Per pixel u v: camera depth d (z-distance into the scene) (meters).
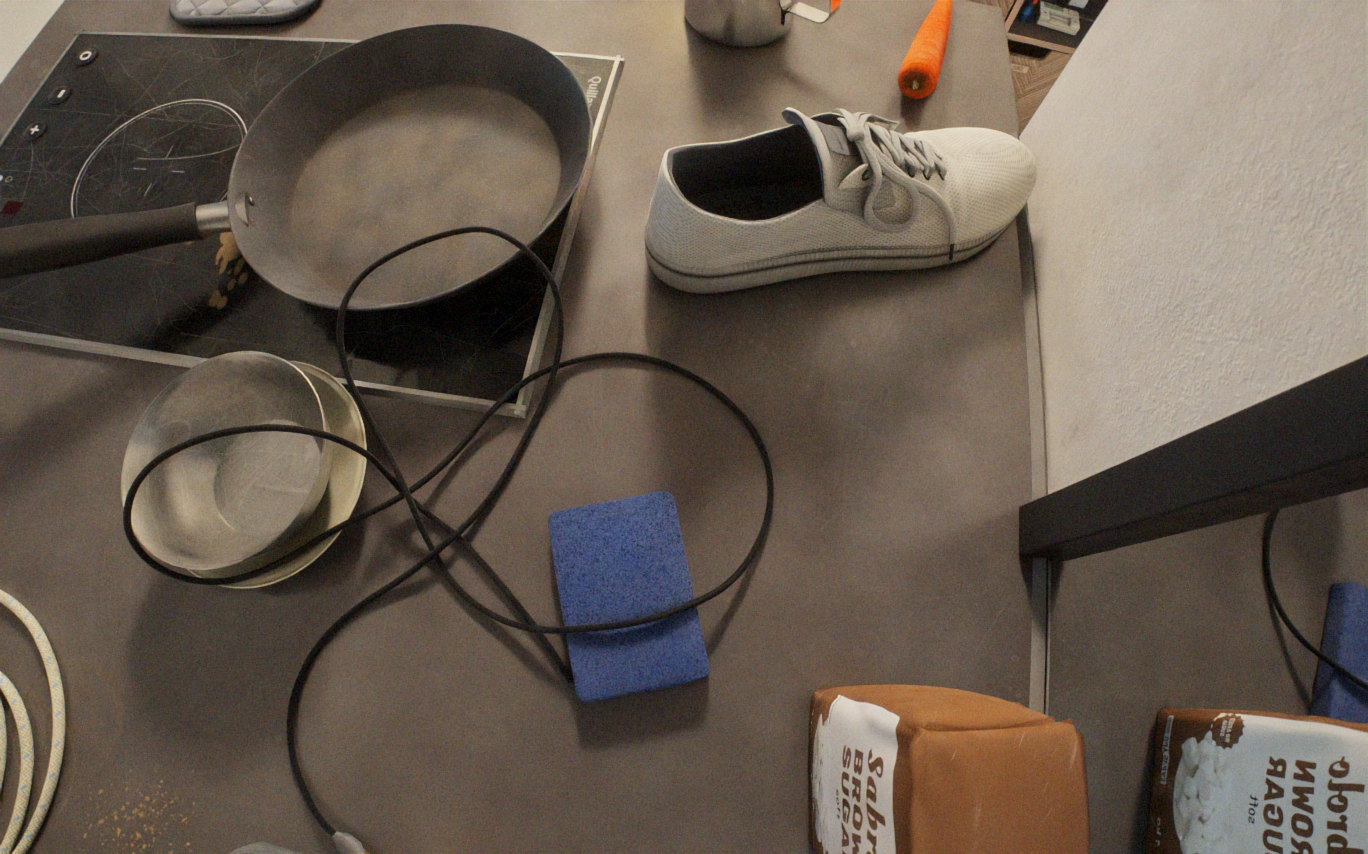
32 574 0.313
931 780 0.173
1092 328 0.332
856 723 0.228
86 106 0.423
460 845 0.285
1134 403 0.288
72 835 0.272
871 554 0.342
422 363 0.361
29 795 0.274
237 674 0.304
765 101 0.445
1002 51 0.481
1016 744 0.175
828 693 0.287
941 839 0.168
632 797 0.297
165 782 0.284
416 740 0.300
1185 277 0.259
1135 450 0.282
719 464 0.354
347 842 0.274
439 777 0.295
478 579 0.328
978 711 0.194
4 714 0.288
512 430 0.356
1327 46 0.190
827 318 0.387
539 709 0.309
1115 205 0.319
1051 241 0.389
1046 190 0.401
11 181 0.398
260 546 0.309
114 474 0.335
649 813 0.295
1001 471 0.360
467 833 0.287
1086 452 0.324
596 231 0.401
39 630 0.300
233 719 0.297
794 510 0.348
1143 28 0.301
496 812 0.291
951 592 0.336
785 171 0.378
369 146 0.407
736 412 0.361
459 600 0.324
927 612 0.332
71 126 0.416
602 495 0.346
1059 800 0.169
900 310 0.391
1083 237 0.350
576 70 0.442
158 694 0.298
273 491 0.329
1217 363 0.235
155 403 0.301
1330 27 0.189
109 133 0.414
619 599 0.315
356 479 0.324
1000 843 0.165
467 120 0.417
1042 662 0.320
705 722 0.310
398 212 0.390
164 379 0.356
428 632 0.318
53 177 0.400
